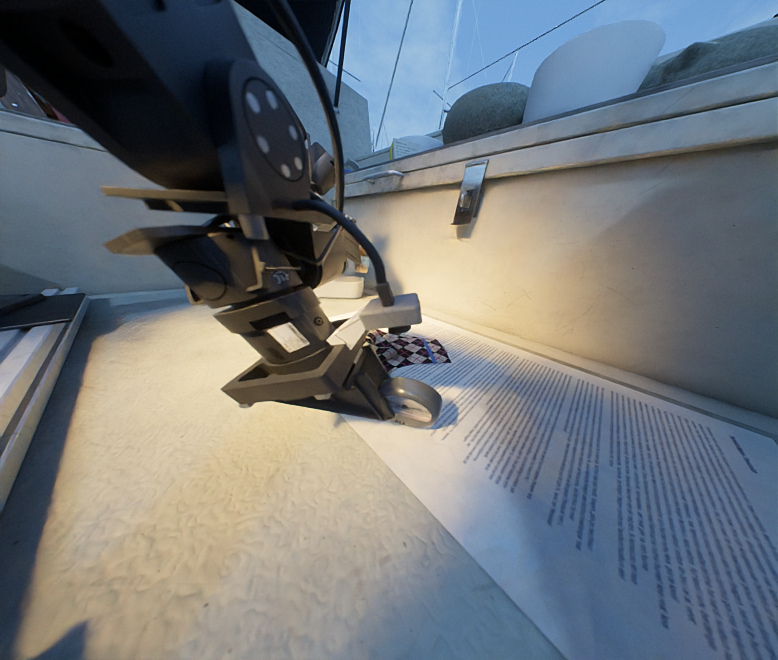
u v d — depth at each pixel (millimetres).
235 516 127
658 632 97
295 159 98
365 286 715
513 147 294
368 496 141
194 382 232
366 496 141
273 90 80
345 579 106
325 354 137
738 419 232
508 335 410
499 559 116
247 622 93
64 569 104
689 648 93
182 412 194
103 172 413
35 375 199
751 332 228
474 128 395
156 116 67
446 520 131
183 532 119
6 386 171
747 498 154
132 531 118
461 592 104
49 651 84
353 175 530
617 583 110
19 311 292
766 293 213
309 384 108
